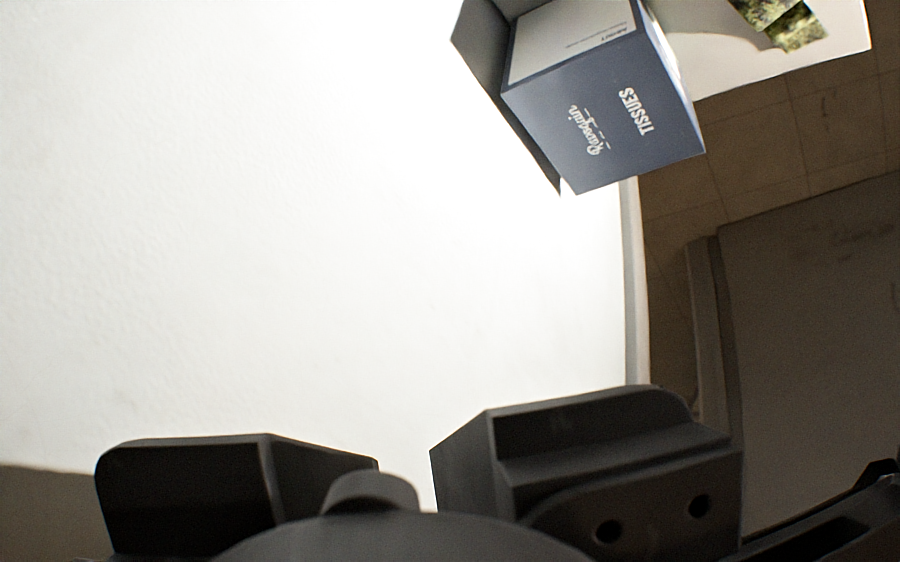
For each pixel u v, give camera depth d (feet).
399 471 0.712
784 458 3.777
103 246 0.443
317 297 0.672
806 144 4.440
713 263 5.497
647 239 5.931
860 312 3.955
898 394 3.331
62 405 0.372
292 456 0.261
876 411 3.409
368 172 0.815
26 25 0.378
